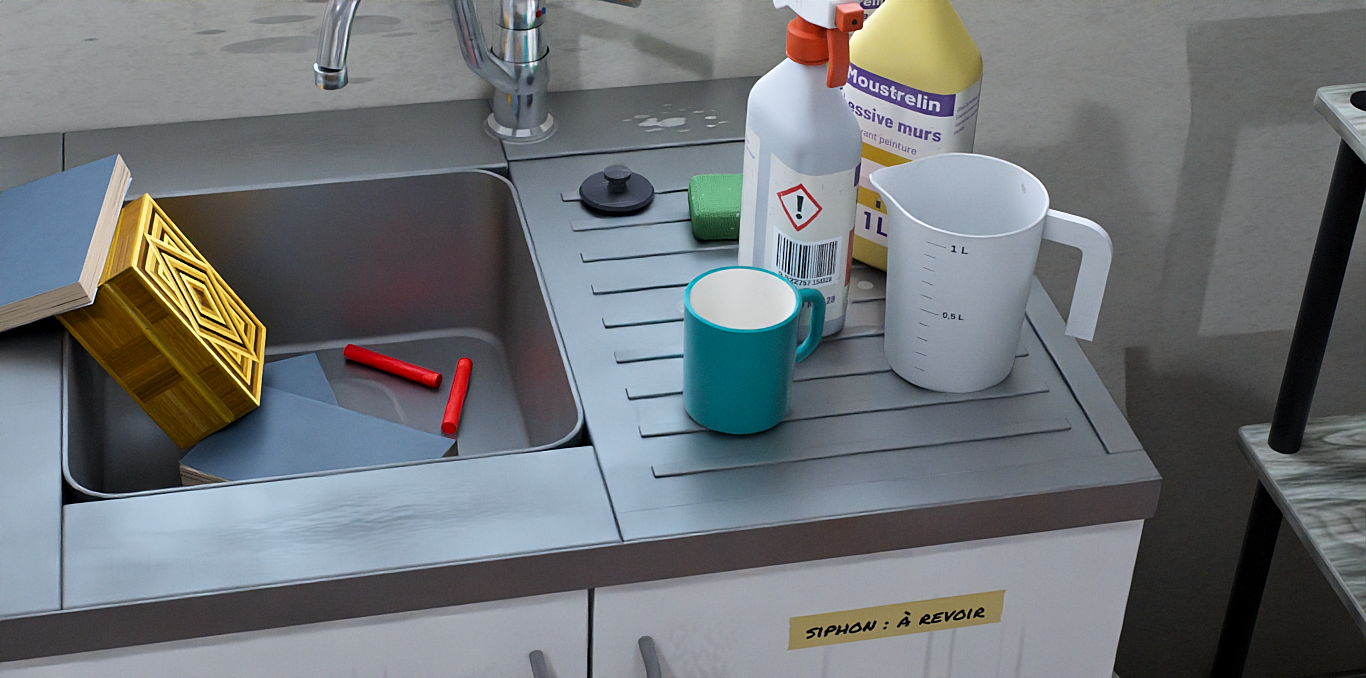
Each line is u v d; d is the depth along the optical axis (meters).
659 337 1.653
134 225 1.665
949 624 1.579
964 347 1.578
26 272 1.621
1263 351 2.323
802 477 1.525
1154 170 2.149
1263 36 2.083
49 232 1.660
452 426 1.793
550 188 1.819
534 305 1.730
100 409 1.789
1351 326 2.330
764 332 1.503
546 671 1.492
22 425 1.536
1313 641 2.617
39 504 1.468
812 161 1.553
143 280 1.613
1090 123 2.099
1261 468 1.951
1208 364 2.316
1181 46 2.069
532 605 1.481
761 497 1.499
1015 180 1.598
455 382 1.835
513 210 1.804
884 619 1.561
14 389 1.569
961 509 1.507
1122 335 2.266
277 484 1.493
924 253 1.539
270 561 1.430
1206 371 2.321
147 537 1.445
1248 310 2.284
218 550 1.437
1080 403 1.600
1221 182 2.176
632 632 1.517
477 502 1.485
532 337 1.750
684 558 1.477
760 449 1.548
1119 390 2.310
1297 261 2.259
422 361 1.878
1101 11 2.027
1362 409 2.406
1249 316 2.289
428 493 1.491
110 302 1.620
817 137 1.549
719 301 1.575
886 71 1.632
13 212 1.707
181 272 1.681
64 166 1.816
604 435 1.555
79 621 1.394
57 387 1.572
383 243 1.851
